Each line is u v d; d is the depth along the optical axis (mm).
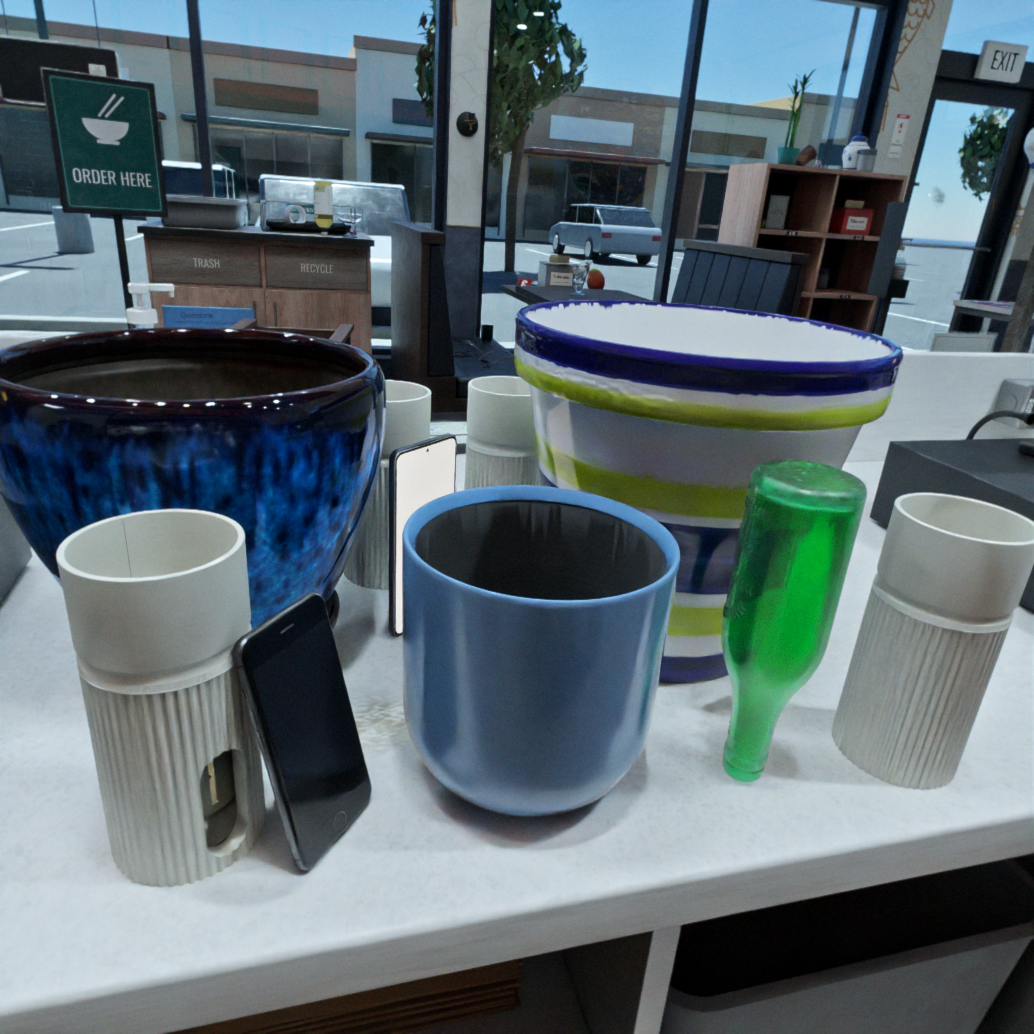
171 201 3330
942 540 434
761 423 446
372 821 434
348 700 429
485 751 398
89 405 399
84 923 364
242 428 419
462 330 4442
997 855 485
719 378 436
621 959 525
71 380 563
